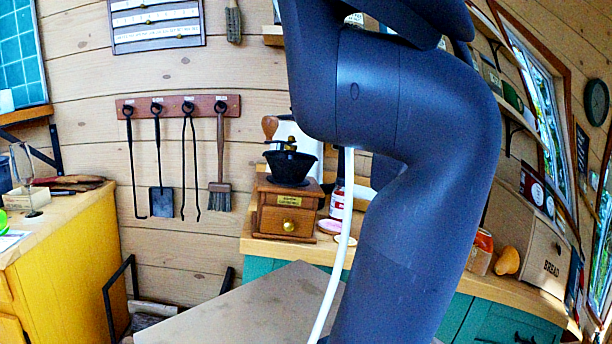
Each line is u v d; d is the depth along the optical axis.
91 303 1.165
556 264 0.262
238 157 0.940
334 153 0.797
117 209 1.232
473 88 0.085
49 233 0.853
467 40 0.064
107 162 1.131
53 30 0.889
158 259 1.292
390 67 0.123
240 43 0.731
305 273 0.459
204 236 1.152
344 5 0.118
